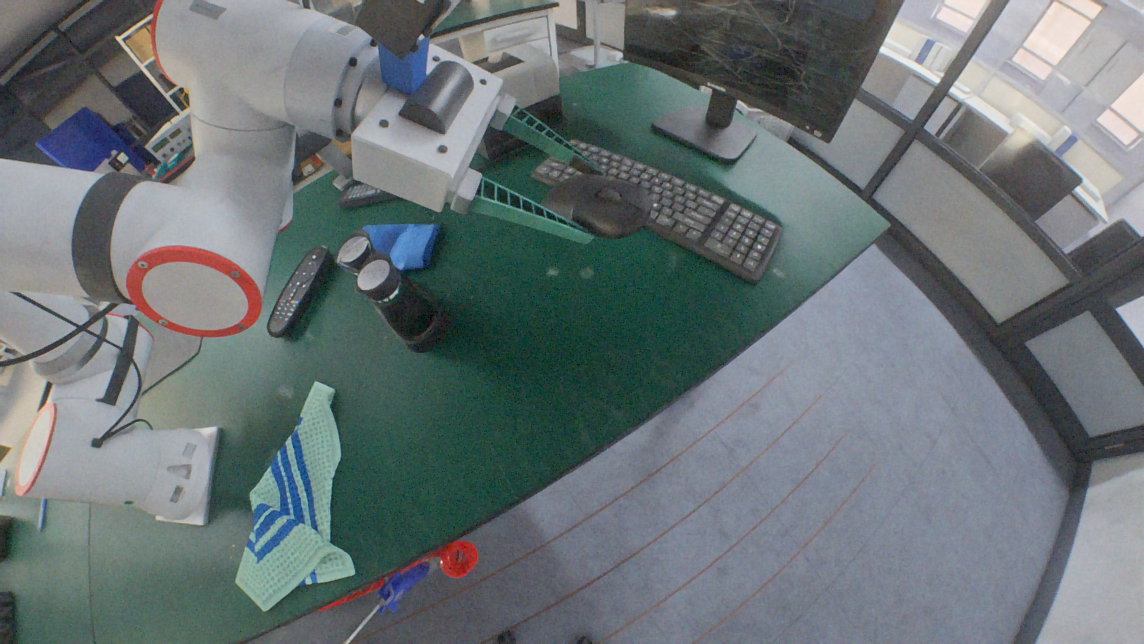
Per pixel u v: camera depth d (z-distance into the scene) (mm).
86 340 179
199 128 122
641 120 642
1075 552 584
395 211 534
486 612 864
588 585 904
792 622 797
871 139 1391
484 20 1295
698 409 1152
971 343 1210
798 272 443
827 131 432
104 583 215
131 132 3031
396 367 393
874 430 1067
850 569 850
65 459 137
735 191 526
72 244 65
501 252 472
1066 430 878
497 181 553
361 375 389
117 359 220
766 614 821
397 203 545
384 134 152
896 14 238
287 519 284
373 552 292
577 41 3054
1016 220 882
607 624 845
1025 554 720
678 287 433
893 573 816
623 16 2335
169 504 254
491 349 401
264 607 241
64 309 151
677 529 972
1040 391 994
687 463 1068
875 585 809
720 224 457
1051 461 872
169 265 100
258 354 410
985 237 1071
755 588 864
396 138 156
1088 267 701
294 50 114
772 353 1239
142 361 267
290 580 262
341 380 387
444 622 844
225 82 110
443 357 398
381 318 428
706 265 450
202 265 112
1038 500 808
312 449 334
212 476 317
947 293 1358
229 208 129
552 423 357
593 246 470
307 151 467
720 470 1051
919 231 1406
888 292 1364
